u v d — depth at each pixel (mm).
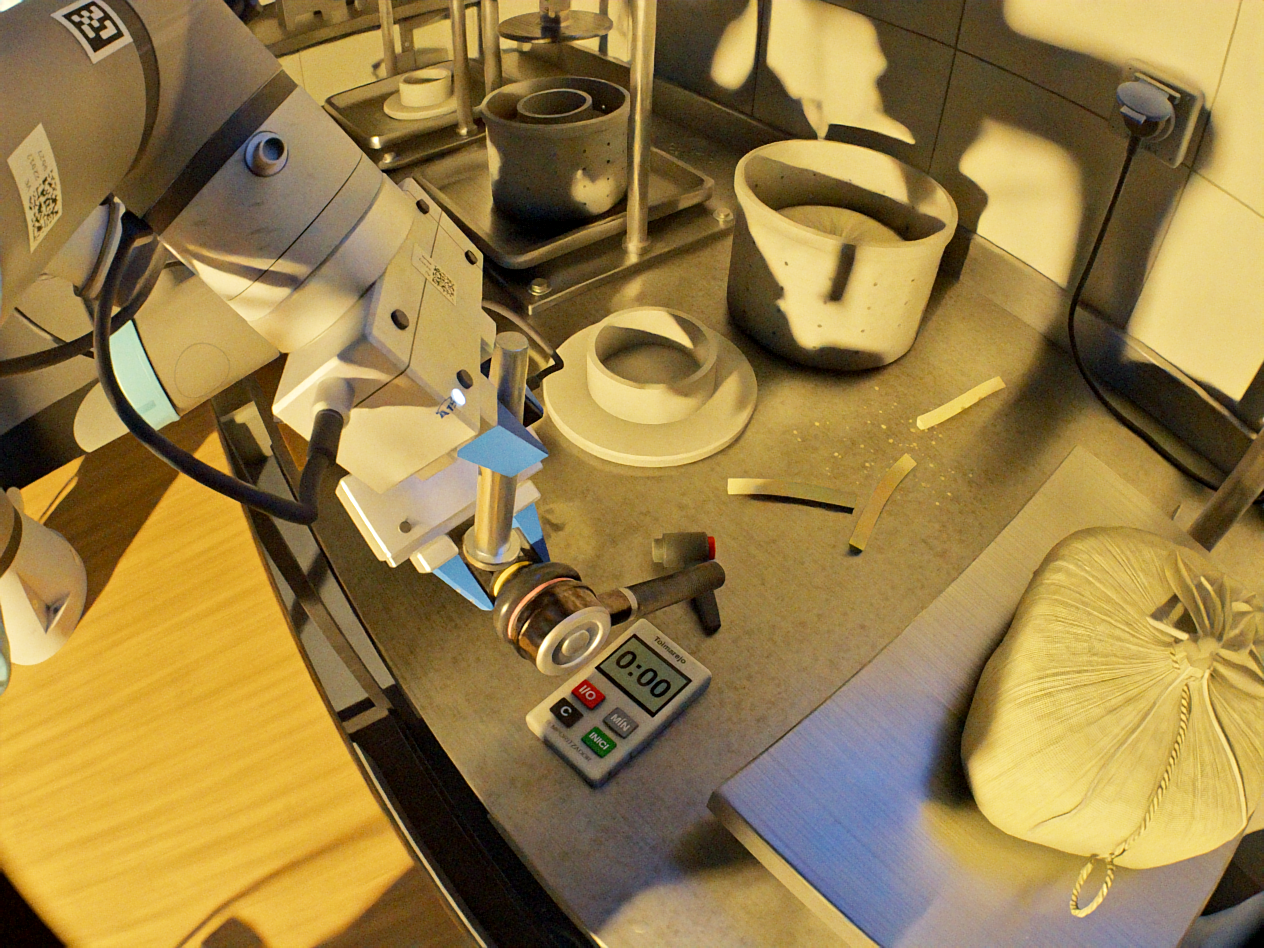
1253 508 559
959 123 726
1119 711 278
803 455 603
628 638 455
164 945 260
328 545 516
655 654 448
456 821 971
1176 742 257
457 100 969
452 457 210
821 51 827
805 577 517
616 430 599
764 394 653
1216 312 561
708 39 968
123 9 114
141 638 422
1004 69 645
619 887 353
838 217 728
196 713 389
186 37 140
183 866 307
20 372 135
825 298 622
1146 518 468
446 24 1580
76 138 100
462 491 360
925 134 770
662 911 342
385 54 1126
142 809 328
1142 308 636
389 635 467
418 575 504
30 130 85
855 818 325
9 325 1153
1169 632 299
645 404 591
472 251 269
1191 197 536
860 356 664
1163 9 464
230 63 153
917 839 313
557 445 601
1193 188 530
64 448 1415
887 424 631
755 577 517
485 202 856
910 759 348
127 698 385
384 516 339
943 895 287
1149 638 304
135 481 527
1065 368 700
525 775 403
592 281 747
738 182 640
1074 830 257
